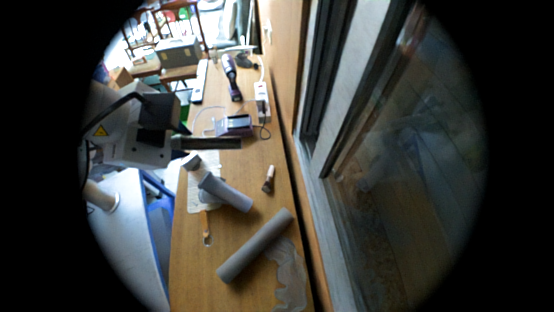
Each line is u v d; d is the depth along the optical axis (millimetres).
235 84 849
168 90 1662
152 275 631
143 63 1634
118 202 777
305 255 711
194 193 632
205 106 873
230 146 359
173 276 490
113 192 799
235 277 500
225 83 972
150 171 1314
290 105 554
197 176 668
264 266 519
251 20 1730
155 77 1905
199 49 1588
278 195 640
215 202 574
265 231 528
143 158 238
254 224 585
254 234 568
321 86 391
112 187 823
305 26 332
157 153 261
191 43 1430
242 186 655
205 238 556
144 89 244
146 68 1616
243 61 1023
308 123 519
